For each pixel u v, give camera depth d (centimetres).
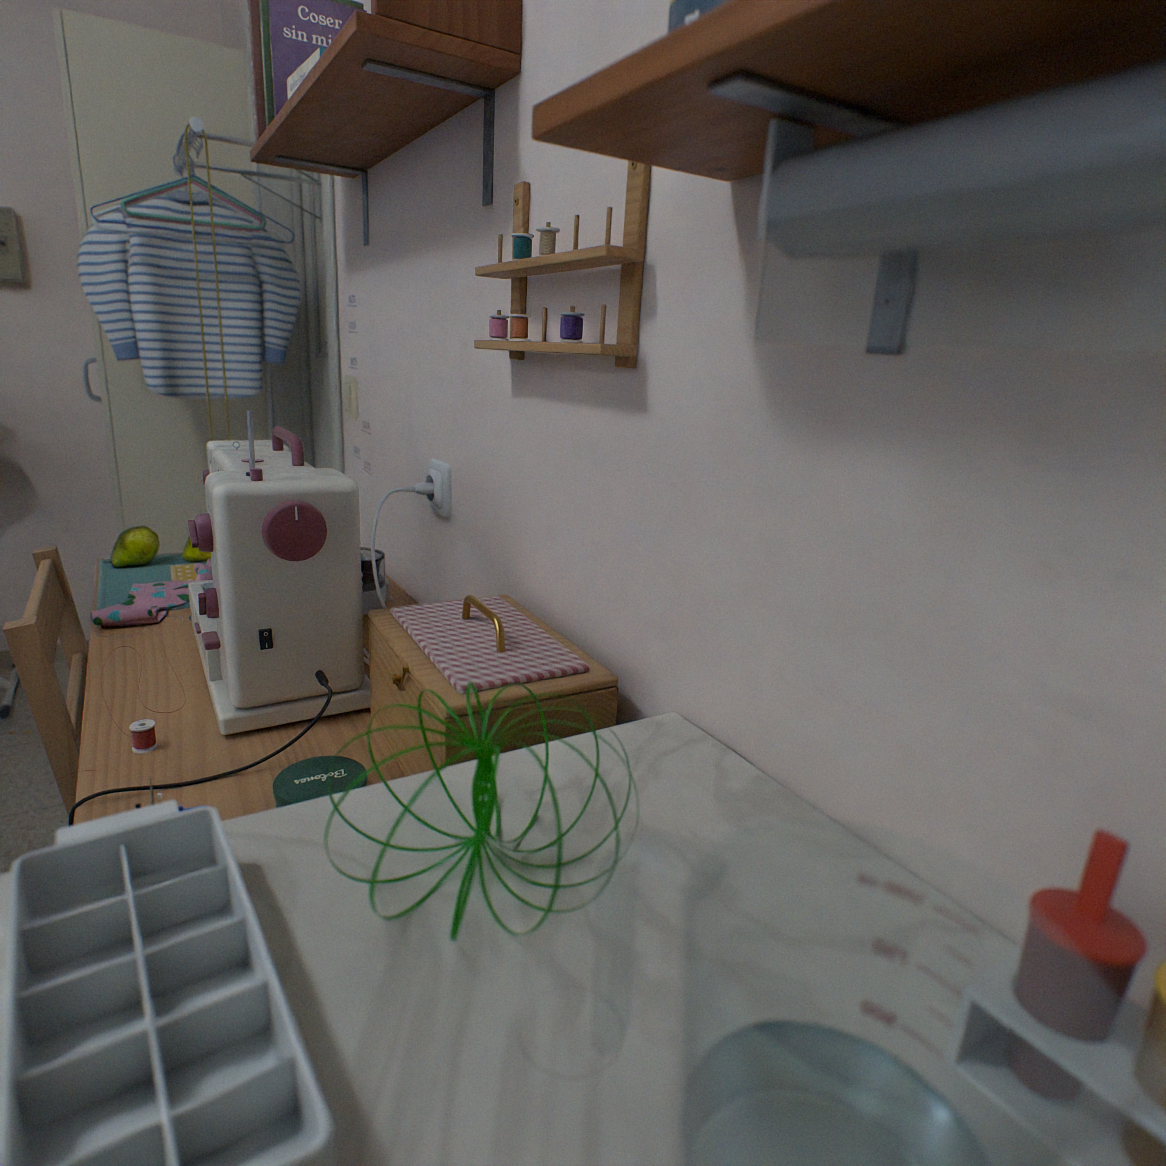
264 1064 32.7
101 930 38.0
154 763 77.1
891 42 30.7
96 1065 30.2
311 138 112.6
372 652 85.3
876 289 45.7
